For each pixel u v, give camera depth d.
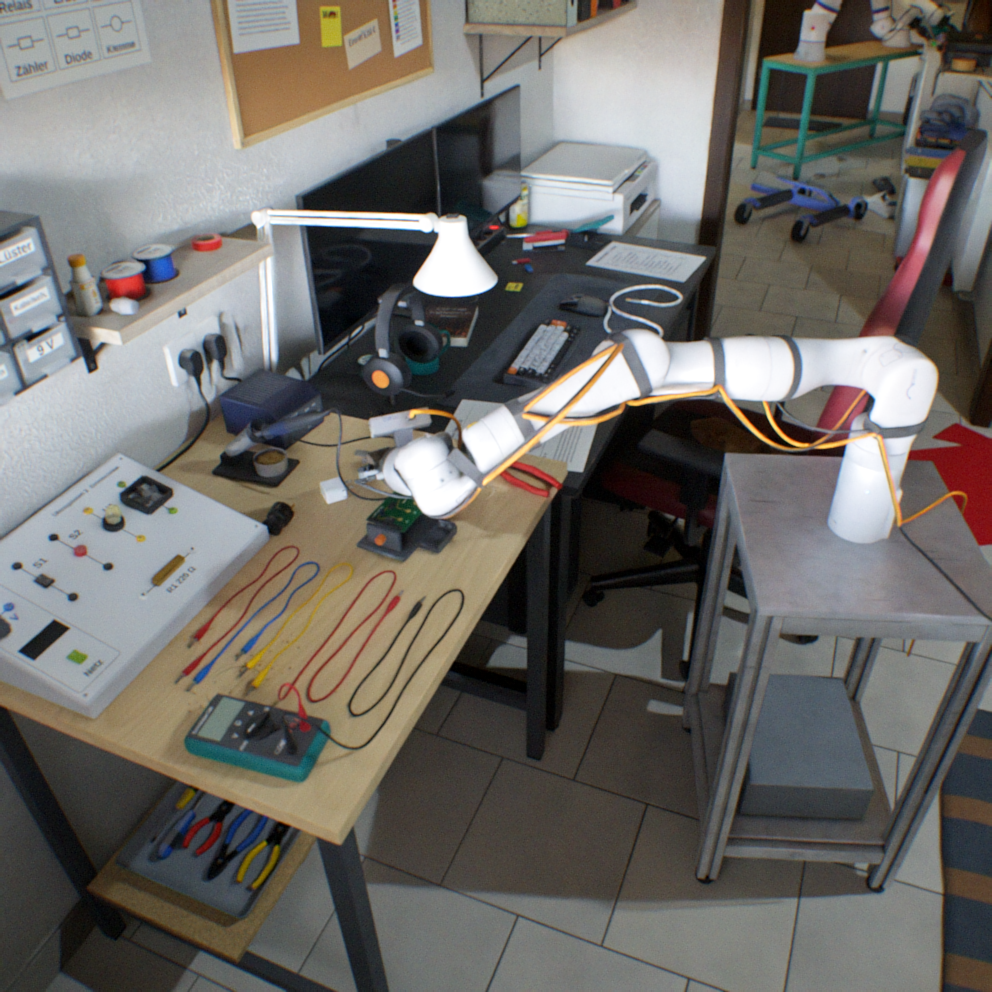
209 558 1.290
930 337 3.760
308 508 1.453
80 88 1.250
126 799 1.698
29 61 1.156
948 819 1.818
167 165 1.450
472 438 1.136
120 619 1.174
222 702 1.070
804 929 1.646
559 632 1.860
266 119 1.651
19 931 1.485
